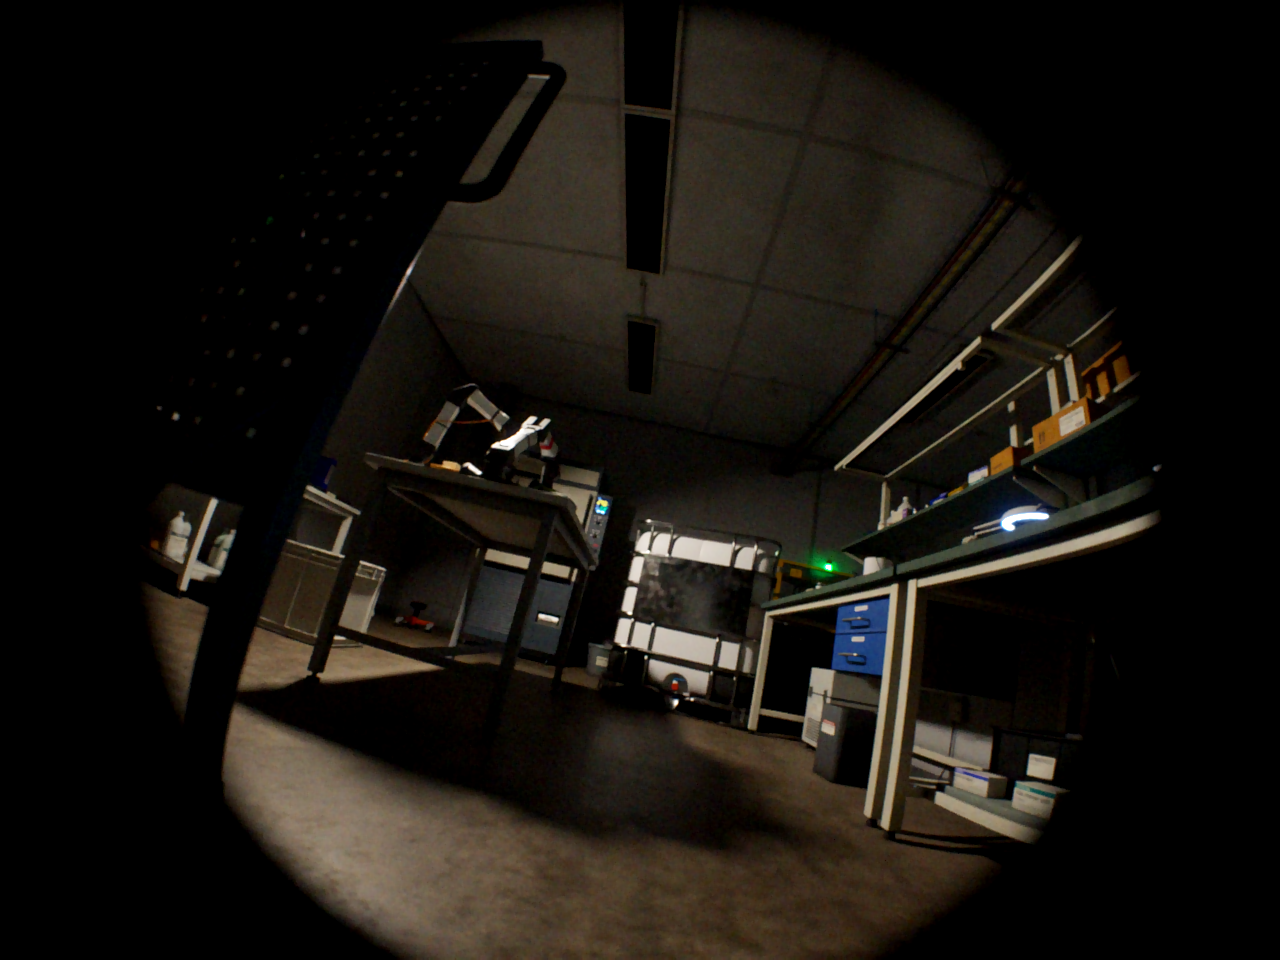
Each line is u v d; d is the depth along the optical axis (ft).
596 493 13.679
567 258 11.053
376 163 1.542
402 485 5.031
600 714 6.984
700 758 5.467
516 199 9.562
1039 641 4.950
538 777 3.510
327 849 1.697
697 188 8.491
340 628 4.561
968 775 3.313
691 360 14.038
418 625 14.603
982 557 3.274
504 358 16.310
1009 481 5.037
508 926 1.585
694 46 5.955
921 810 4.567
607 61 6.429
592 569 12.855
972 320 9.779
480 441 17.531
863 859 2.982
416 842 2.040
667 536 10.293
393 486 5.120
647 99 6.854
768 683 14.721
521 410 18.585
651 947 1.647
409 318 13.531
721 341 12.866
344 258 1.397
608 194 9.039
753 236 9.290
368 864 1.710
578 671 12.791
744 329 12.172
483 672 4.489
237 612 1.045
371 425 12.971
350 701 4.104
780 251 9.492
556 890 1.955
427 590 16.411
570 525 5.780
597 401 17.916
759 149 7.436
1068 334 9.121
